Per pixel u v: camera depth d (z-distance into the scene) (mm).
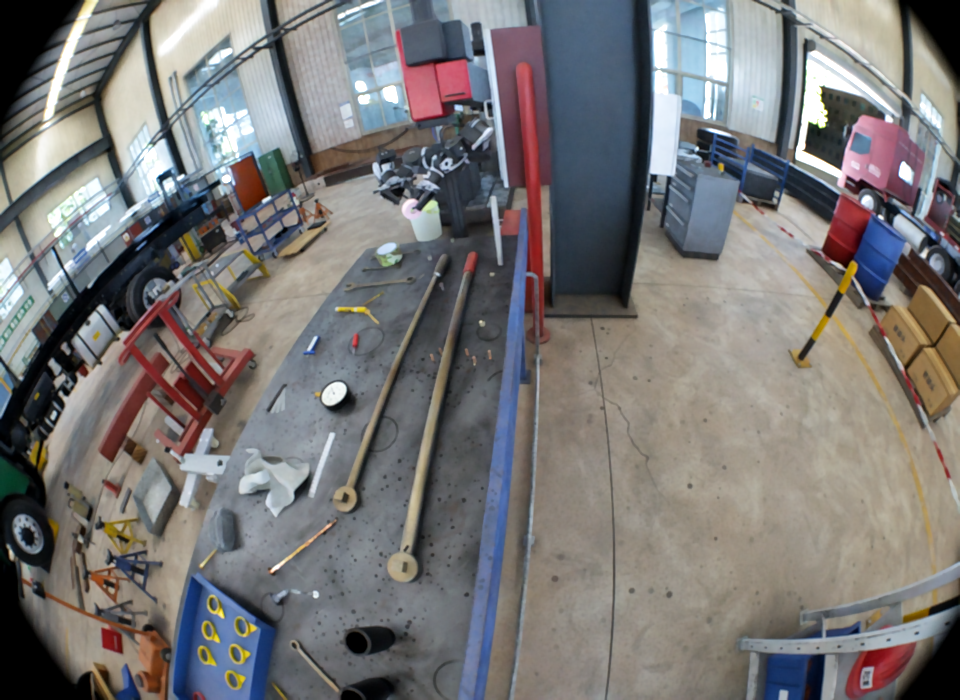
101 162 5126
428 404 672
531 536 1109
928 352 687
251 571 394
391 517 495
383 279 1087
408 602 382
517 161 1303
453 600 384
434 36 1790
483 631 269
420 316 869
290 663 268
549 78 1189
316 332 917
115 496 1110
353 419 662
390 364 773
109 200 6783
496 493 403
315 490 536
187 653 191
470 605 376
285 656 276
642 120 1235
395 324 887
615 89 1168
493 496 400
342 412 679
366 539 465
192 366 1534
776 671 313
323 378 765
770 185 3327
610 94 1195
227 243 5638
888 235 1133
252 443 627
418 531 459
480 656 244
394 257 1145
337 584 399
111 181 6459
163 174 3024
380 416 647
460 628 348
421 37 1794
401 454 590
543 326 1920
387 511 504
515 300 702
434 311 907
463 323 852
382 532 475
